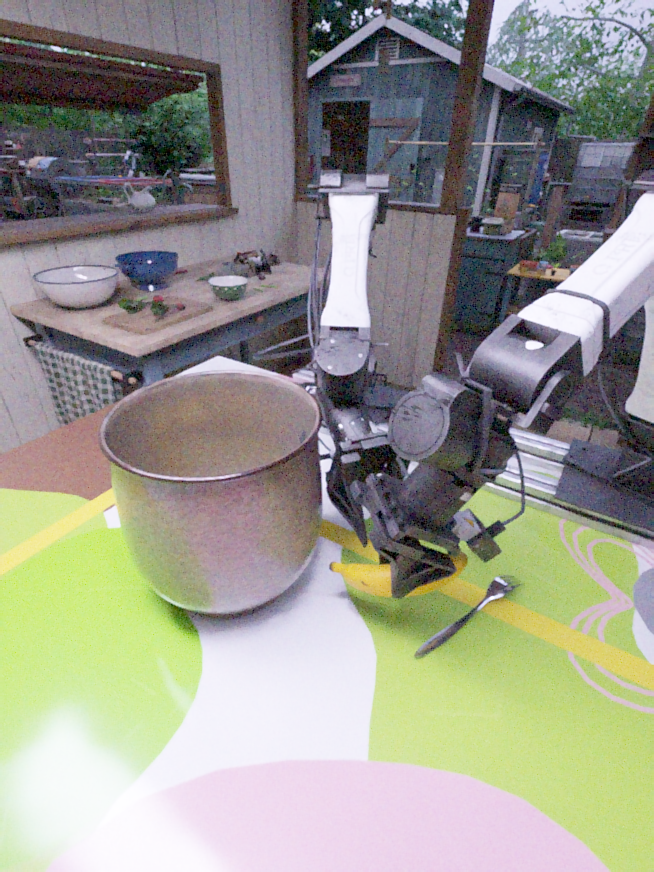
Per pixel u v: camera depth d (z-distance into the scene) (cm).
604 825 38.8
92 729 44.4
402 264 258.7
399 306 271.0
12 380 170.7
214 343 165.5
